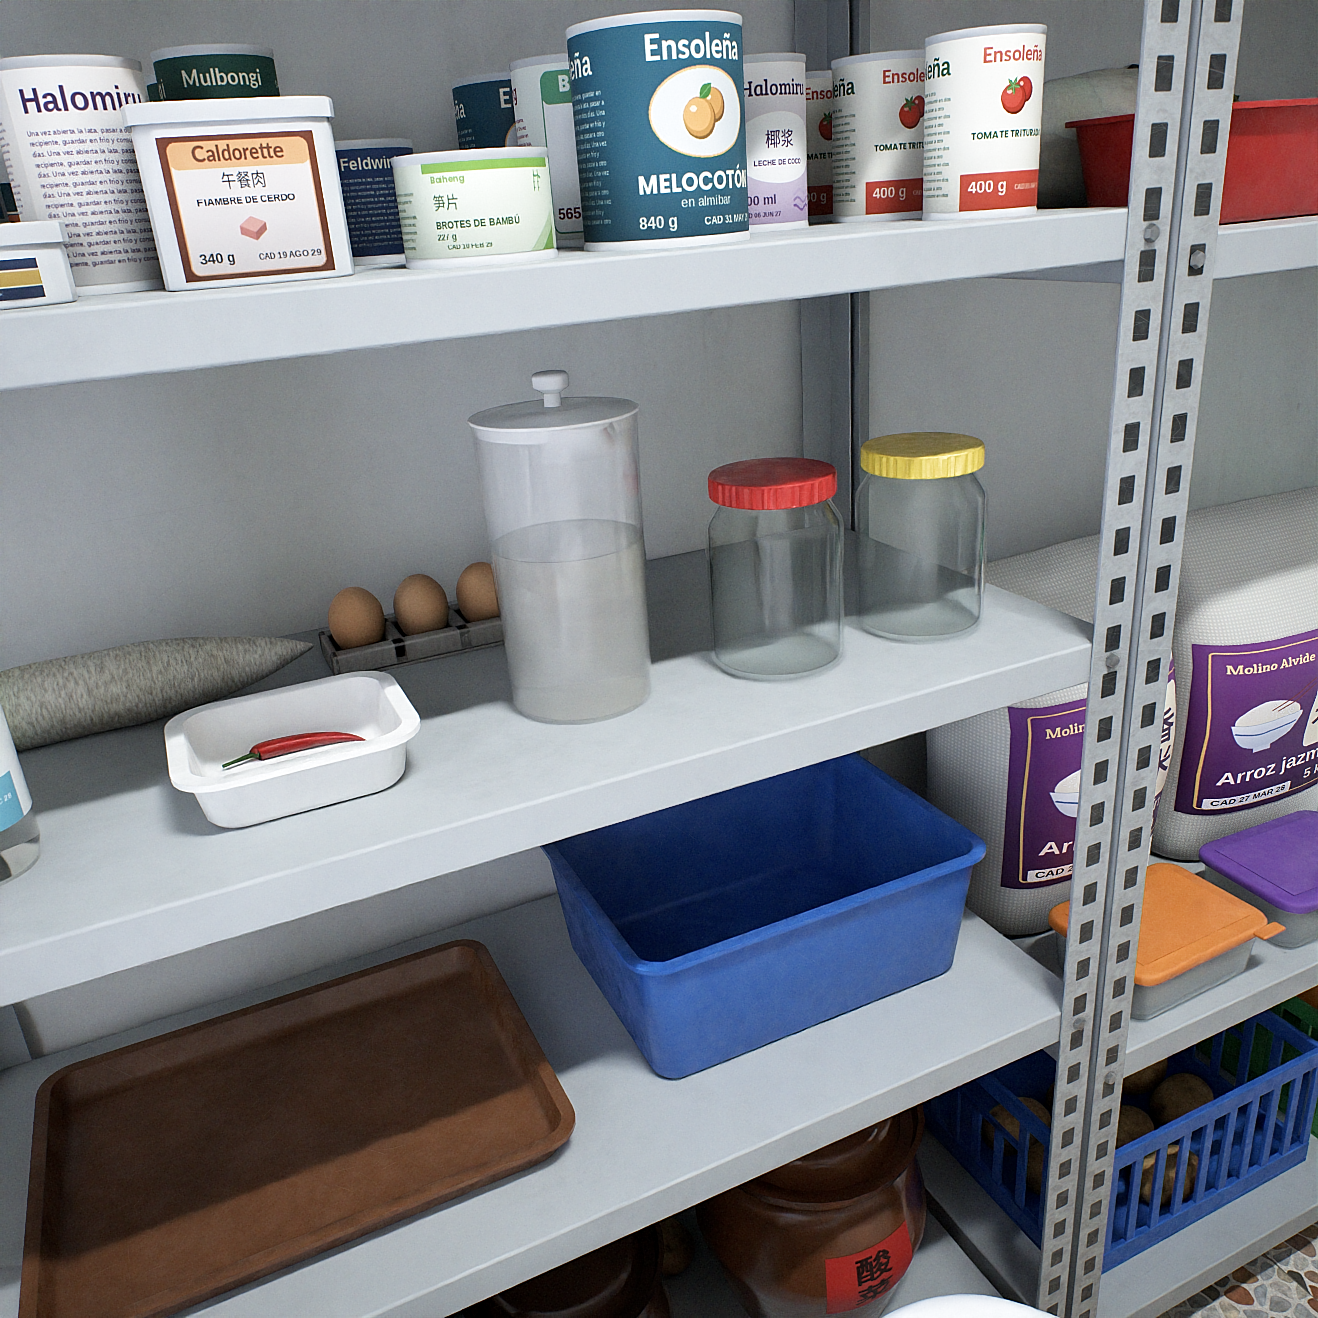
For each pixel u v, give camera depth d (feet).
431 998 3.343
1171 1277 3.950
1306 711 3.984
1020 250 2.252
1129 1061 3.343
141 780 2.373
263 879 1.986
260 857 2.049
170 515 2.986
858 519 3.764
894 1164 3.568
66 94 1.780
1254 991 3.526
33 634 2.935
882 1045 3.050
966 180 2.355
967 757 3.687
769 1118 2.837
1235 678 3.834
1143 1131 4.369
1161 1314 4.272
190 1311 2.442
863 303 3.626
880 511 3.984
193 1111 2.980
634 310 1.946
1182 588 3.842
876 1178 3.523
